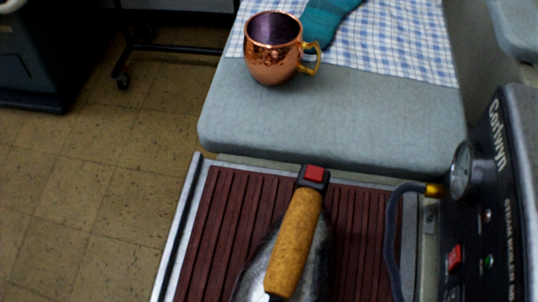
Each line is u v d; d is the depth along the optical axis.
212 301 0.473
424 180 0.576
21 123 1.777
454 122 0.592
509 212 0.288
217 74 0.659
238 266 0.497
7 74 1.710
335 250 0.508
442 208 0.471
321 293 0.435
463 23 1.241
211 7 1.981
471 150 0.370
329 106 0.613
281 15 0.600
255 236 0.522
